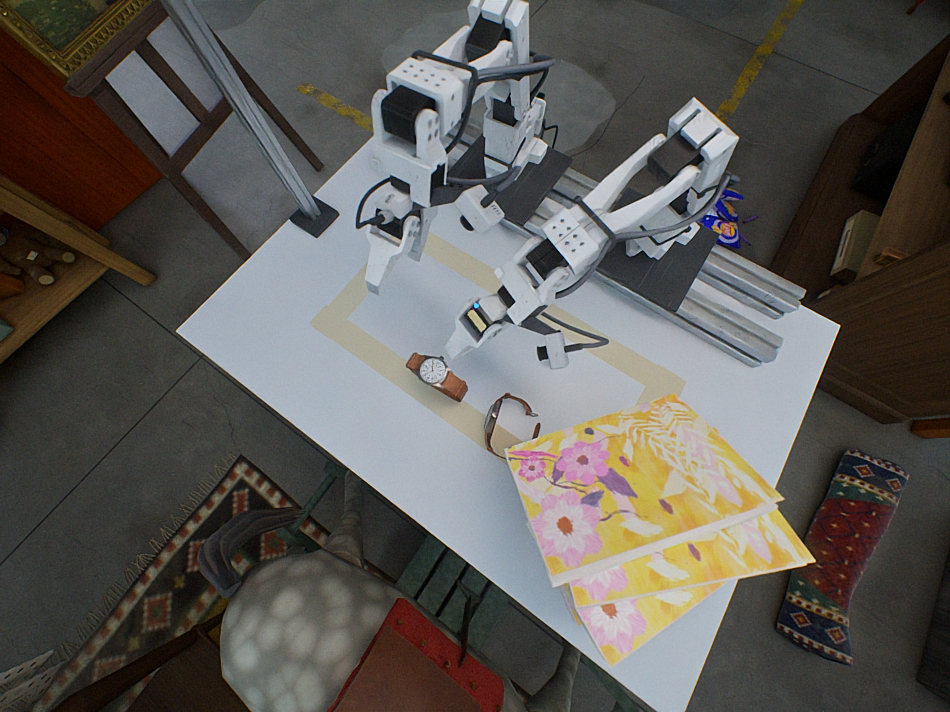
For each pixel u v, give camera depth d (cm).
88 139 131.5
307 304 54.4
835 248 135.5
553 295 34.7
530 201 54.5
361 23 189.4
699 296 50.1
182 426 124.5
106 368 131.1
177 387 128.8
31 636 105.7
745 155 161.0
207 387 128.8
